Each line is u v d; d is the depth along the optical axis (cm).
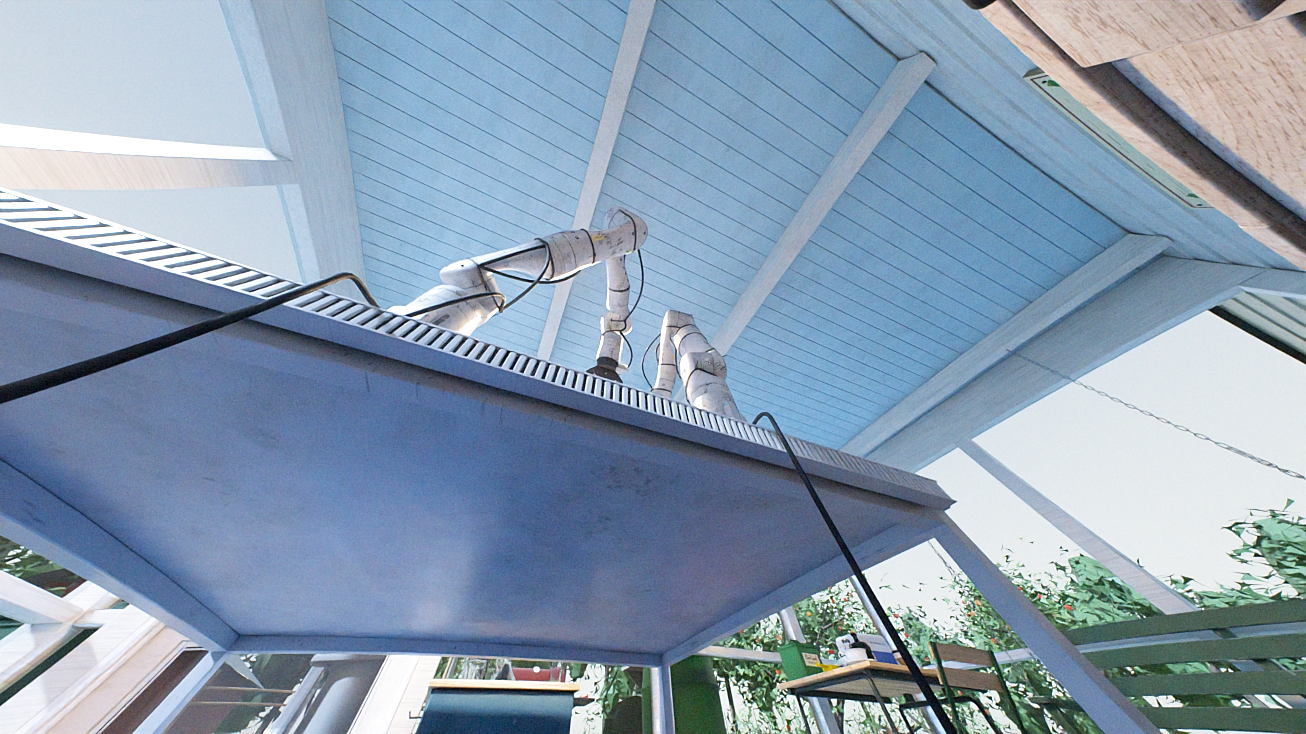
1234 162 38.5
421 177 163.8
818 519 59.7
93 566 55.0
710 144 157.9
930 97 150.8
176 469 45.8
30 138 83.9
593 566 70.8
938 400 252.7
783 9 132.6
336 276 30.1
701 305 211.1
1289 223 43.5
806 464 46.2
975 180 171.9
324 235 157.6
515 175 163.9
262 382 36.7
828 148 160.5
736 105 149.4
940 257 196.1
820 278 201.8
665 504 55.2
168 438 41.9
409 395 34.1
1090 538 190.2
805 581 75.2
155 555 60.5
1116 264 191.9
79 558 53.1
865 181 169.9
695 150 159.2
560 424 37.4
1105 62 33.2
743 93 147.0
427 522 57.0
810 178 168.1
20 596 107.6
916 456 277.7
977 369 234.1
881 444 306.6
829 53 140.5
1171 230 174.8
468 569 70.0
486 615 89.4
